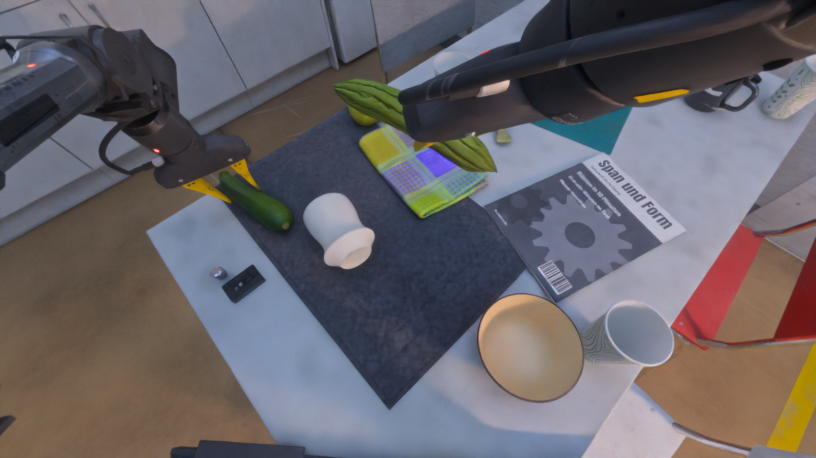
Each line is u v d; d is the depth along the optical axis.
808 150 1.125
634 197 0.612
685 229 0.578
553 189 0.621
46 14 1.062
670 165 0.654
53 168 1.333
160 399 1.129
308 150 0.682
